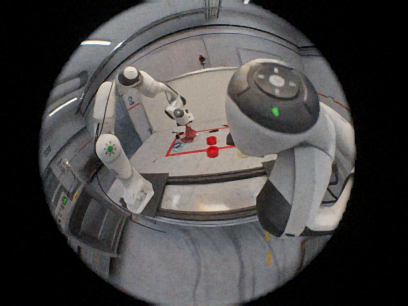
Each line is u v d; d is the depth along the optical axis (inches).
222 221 12.14
